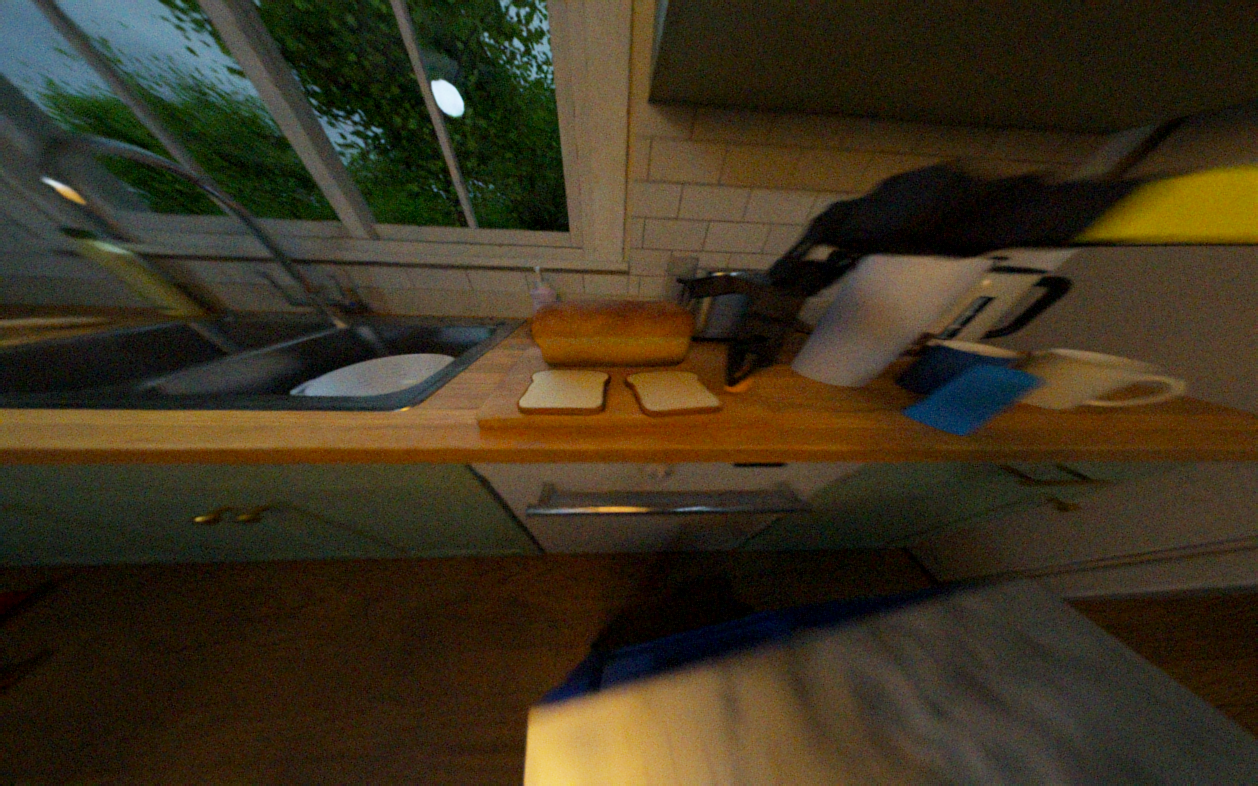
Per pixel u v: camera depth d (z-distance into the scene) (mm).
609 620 706
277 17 6589
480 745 523
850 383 401
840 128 472
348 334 588
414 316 682
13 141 489
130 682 579
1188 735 163
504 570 806
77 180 328
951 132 480
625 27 384
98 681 579
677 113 453
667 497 463
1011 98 394
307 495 409
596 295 684
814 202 554
